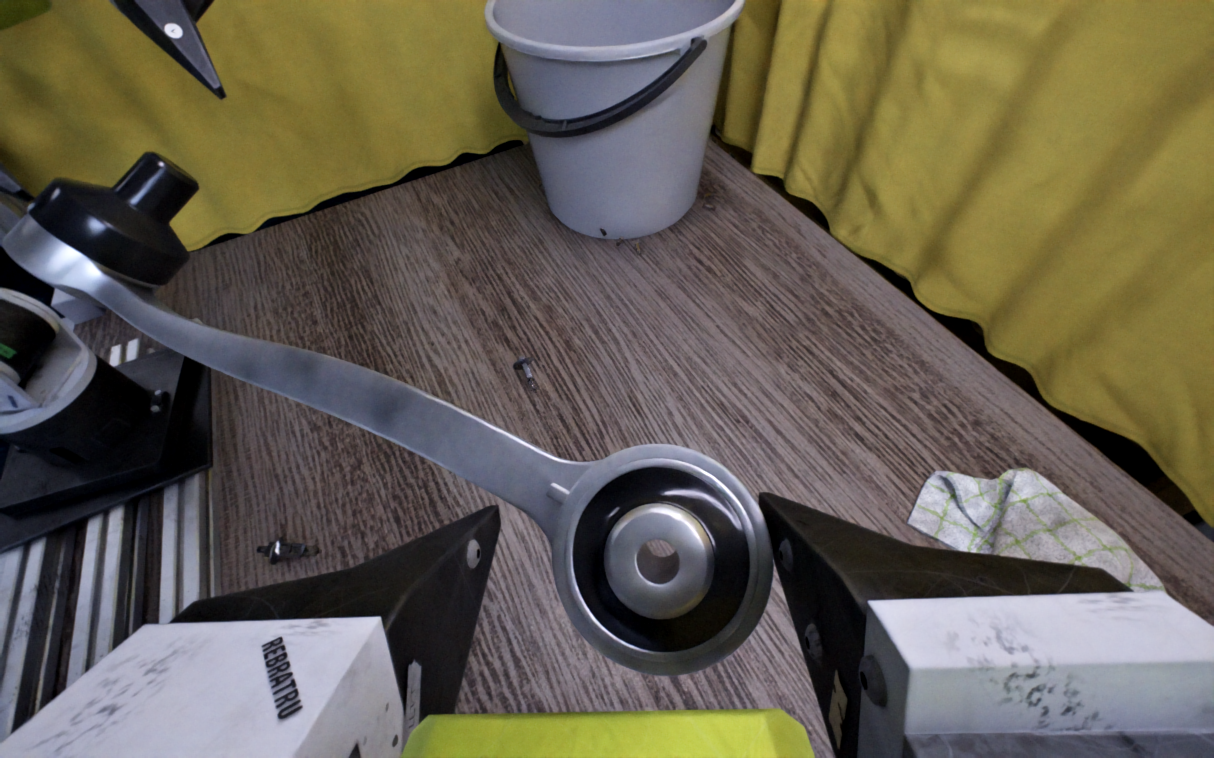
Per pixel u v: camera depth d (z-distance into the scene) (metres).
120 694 0.065
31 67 0.541
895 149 0.530
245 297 0.666
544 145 0.598
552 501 0.127
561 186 0.635
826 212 0.675
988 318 0.541
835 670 0.083
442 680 0.094
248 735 0.058
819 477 0.466
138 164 0.163
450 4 0.668
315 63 0.658
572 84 0.507
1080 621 0.063
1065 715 0.060
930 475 0.452
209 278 0.695
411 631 0.083
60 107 0.574
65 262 0.153
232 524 0.479
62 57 0.550
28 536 0.447
